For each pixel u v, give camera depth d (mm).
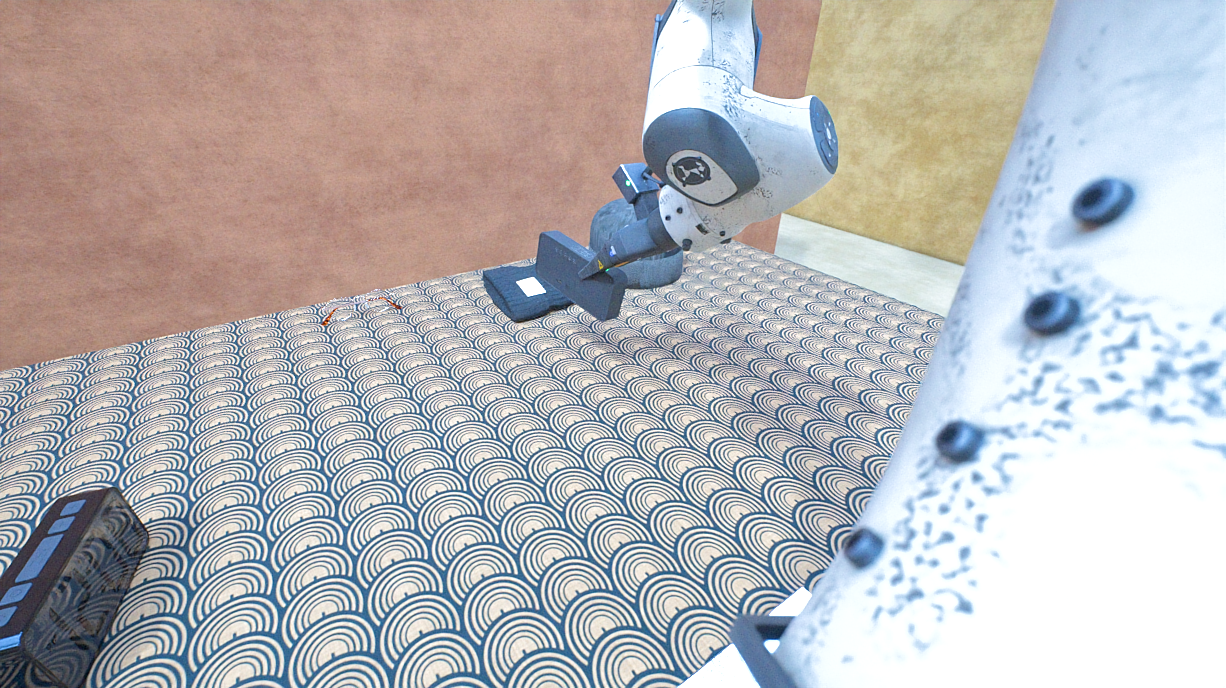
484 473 616
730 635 88
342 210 1094
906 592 65
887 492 86
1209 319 55
